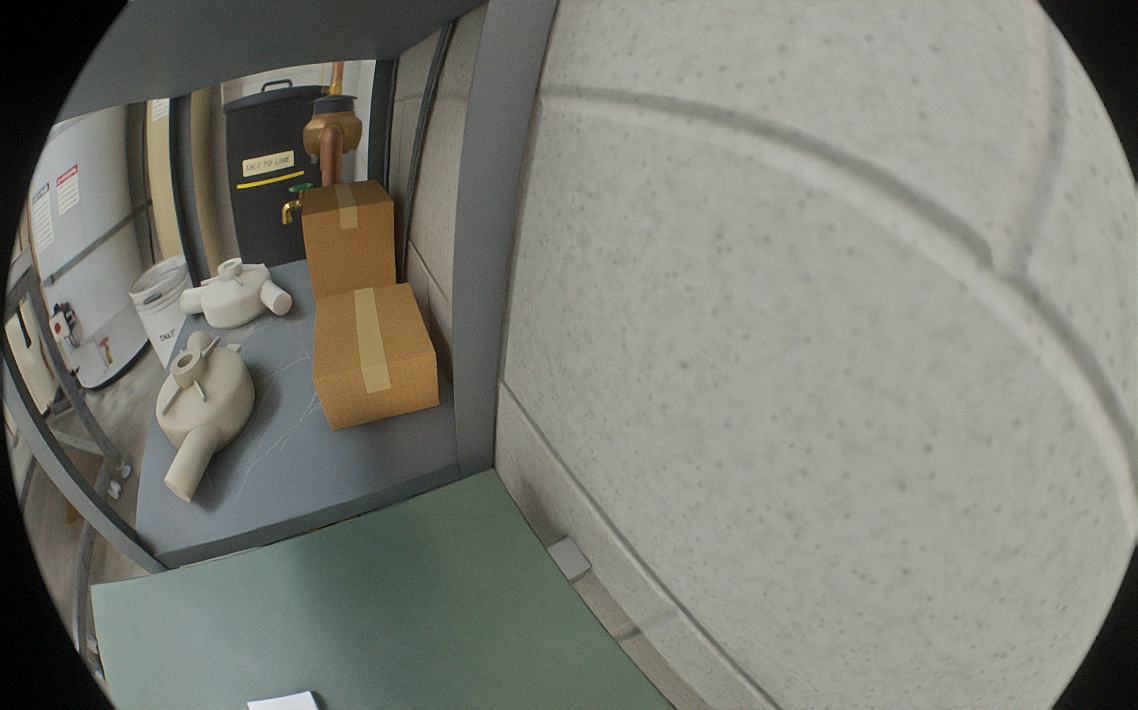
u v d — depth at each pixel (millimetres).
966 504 51
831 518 89
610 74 114
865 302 72
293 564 146
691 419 131
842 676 82
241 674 75
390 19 178
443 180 288
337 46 240
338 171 522
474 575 182
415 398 329
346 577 155
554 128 150
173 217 654
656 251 125
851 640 81
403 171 422
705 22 75
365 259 426
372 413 309
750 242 95
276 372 321
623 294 144
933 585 57
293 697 81
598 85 120
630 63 105
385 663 124
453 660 139
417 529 195
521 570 192
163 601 70
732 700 139
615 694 139
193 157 619
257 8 68
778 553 108
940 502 58
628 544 187
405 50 329
